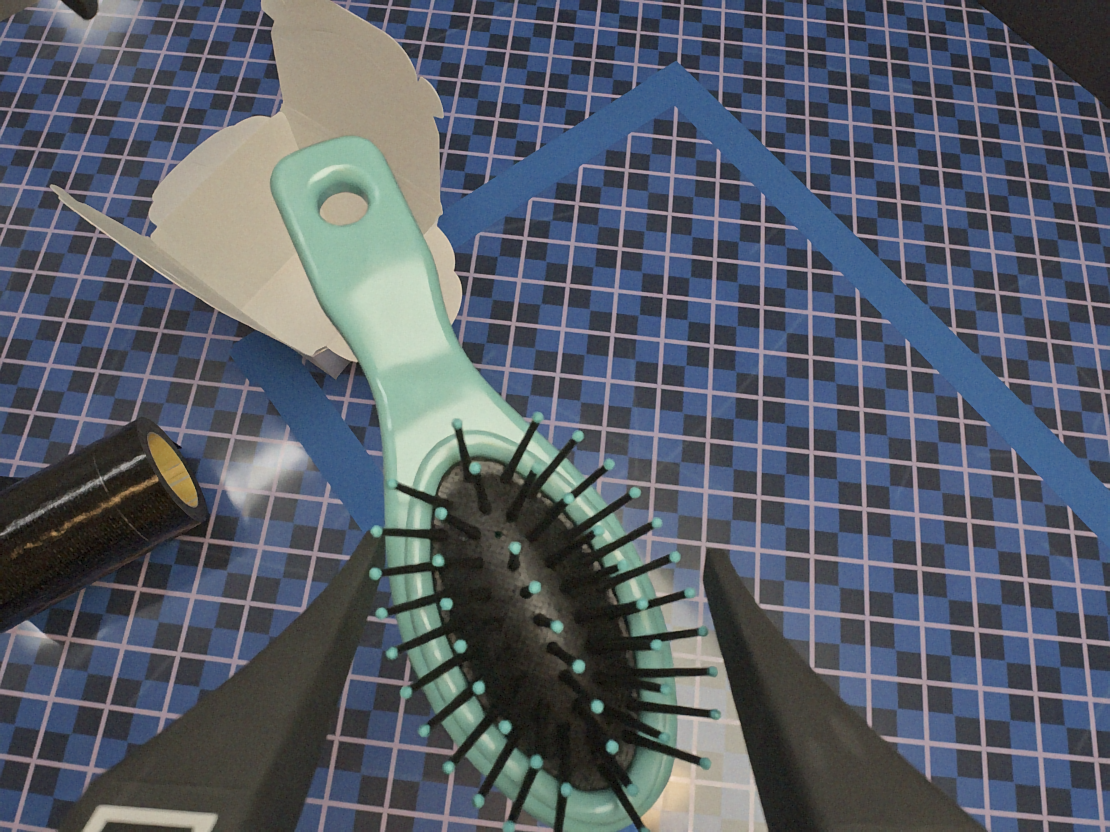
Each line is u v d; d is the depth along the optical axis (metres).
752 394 0.531
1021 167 0.602
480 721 0.153
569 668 0.154
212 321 0.542
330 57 0.427
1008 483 0.513
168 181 0.490
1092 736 0.460
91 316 0.541
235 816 0.086
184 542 0.489
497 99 0.613
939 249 0.574
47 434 0.511
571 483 0.168
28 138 0.592
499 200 0.580
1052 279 0.568
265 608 0.477
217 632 0.471
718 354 0.541
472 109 0.609
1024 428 0.527
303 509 0.498
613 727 0.157
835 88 0.624
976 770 0.453
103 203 0.573
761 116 0.613
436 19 0.640
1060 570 0.494
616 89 0.619
